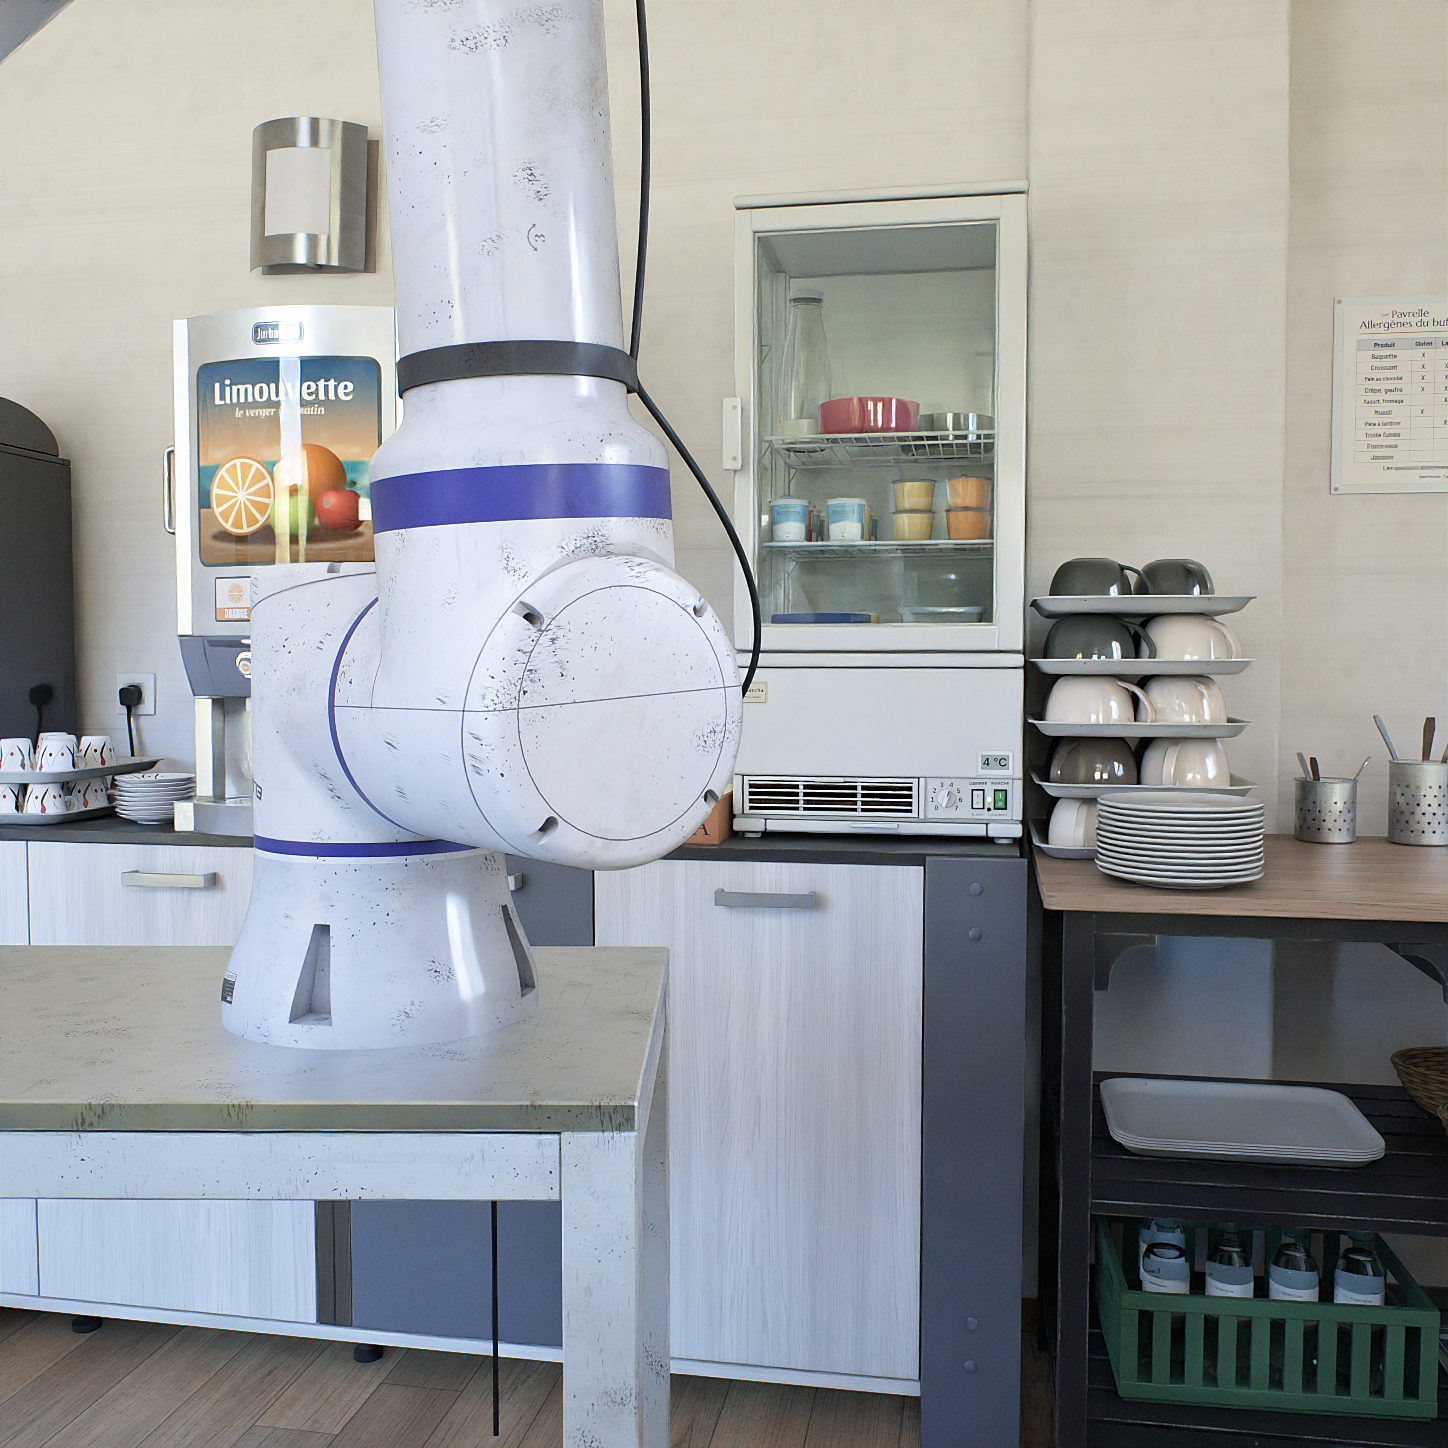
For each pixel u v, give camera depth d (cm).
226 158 265.2
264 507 206.5
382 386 205.6
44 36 270.9
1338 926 162.7
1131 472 222.2
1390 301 228.8
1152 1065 225.9
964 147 240.5
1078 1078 168.1
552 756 65.0
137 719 274.1
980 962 189.0
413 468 66.5
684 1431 201.9
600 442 66.8
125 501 272.4
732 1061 198.5
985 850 194.0
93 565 274.3
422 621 67.2
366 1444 198.2
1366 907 158.0
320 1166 70.8
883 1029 194.3
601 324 69.3
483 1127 70.6
